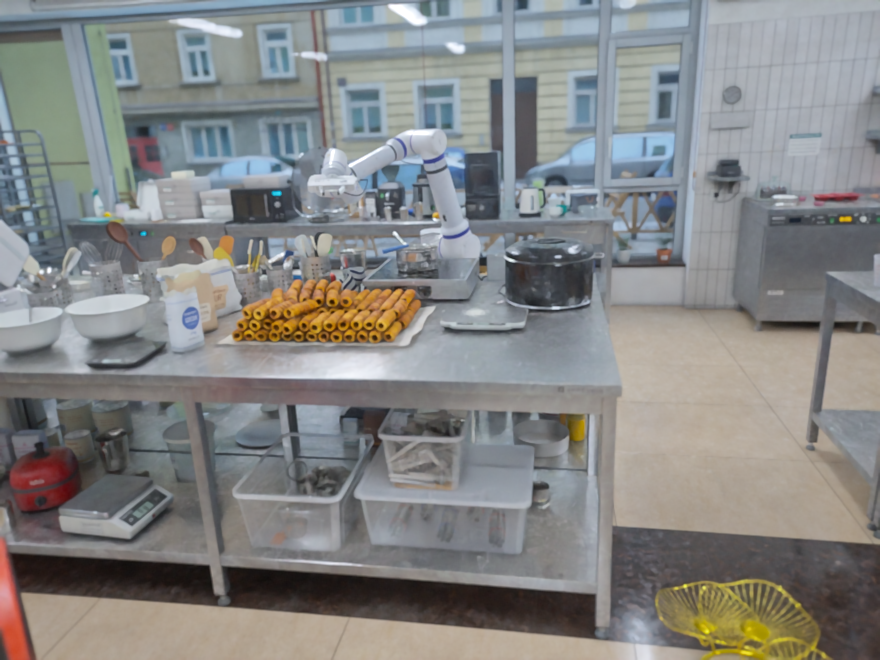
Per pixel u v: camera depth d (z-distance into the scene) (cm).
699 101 512.6
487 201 502.1
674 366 426.9
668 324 513.6
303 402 199.1
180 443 261.2
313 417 325.6
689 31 520.7
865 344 452.0
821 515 264.8
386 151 327.5
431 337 227.2
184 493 261.8
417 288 275.2
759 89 496.4
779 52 487.4
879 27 473.3
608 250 489.3
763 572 233.5
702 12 509.3
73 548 231.6
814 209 450.2
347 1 555.8
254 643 211.0
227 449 296.6
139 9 567.6
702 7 509.7
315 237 289.0
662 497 280.9
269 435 305.4
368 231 516.0
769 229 458.6
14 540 237.1
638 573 235.0
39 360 221.4
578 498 245.9
